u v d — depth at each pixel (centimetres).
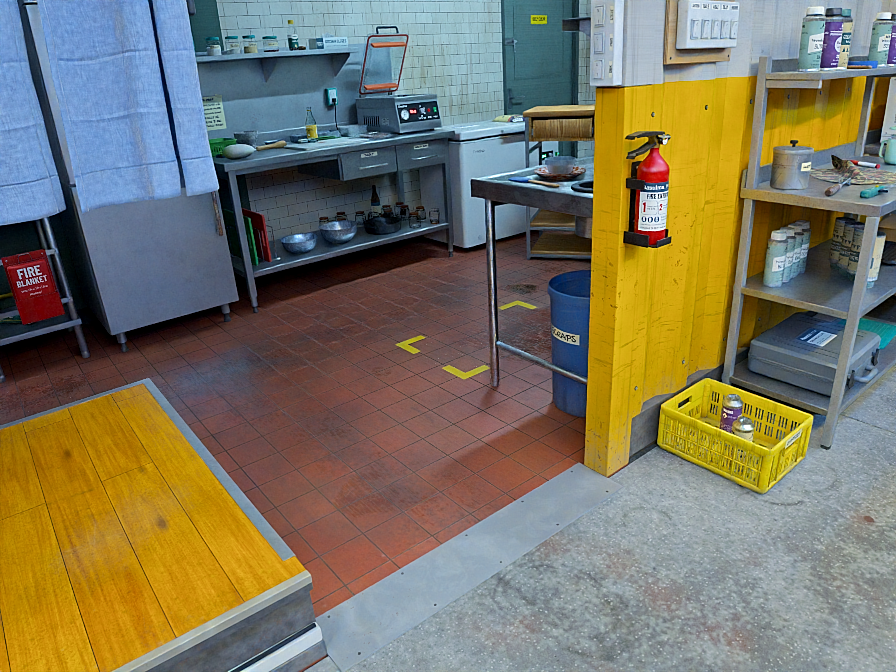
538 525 188.2
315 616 161.4
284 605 141.7
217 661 134.3
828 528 177.7
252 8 383.6
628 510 192.1
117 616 130.7
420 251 474.4
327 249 400.2
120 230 305.6
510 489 205.6
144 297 322.0
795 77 187.2
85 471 182.5
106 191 107.9
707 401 232.1
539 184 230.5
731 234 218.9
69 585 139.6
